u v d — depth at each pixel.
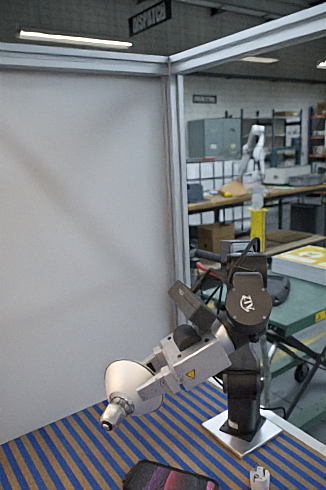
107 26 6.440
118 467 0.868
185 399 1.085
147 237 1.085
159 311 1.153
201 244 4.460
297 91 9.285
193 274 1.802
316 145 10.040
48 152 0.896
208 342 0.544
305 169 5.002
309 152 9.788
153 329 1.152
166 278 1.146
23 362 0.950
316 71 9.544
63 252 0.957
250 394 0.908
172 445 0.922
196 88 7.646
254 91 8.514
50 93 0.875
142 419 1.015
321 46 9.490
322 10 0.648
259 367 0.906
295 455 0.874
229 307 0.520
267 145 9.028
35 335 0.955
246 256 0.604
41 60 0.815
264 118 8.285
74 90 0.904
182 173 1.063
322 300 1.771
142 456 0.895
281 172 4.796
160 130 1.048
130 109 0.990
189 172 5.534
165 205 1.099
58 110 0.892
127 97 0.979
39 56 0.820
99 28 6.371
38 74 0.854
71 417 1.038
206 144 7.393
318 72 9.592
